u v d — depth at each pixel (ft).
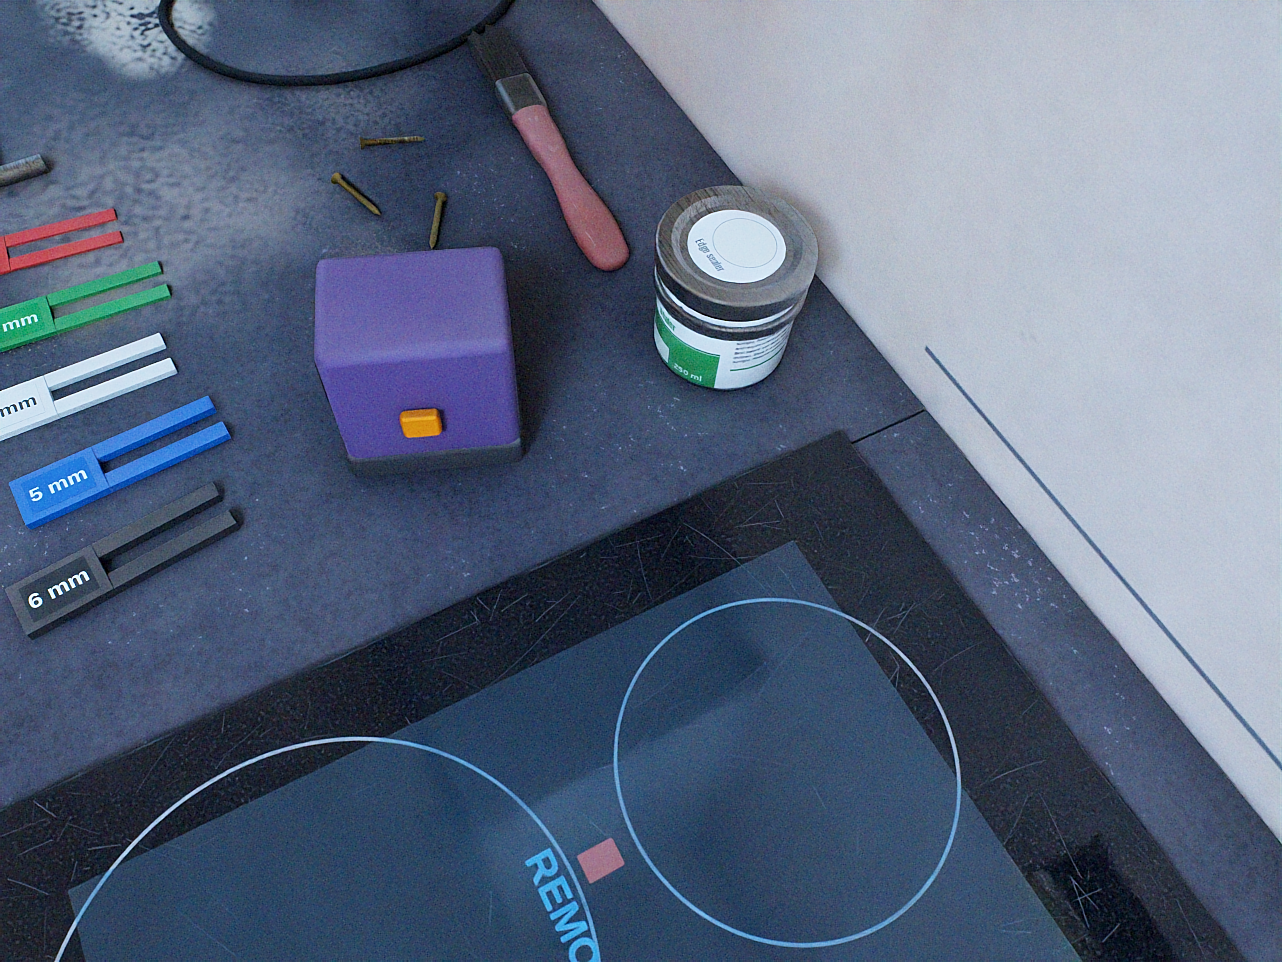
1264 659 1.339
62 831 1.342
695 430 1.745
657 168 2.075
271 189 1.992
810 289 1.924
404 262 1.498
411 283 1.478
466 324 1.443
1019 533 1.670
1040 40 1.269
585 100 2.172
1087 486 1.513
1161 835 1.427
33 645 1.491
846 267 1.860
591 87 2.195
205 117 2.088
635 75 2.223
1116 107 1.208
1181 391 1.287
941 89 1.459
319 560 1.584
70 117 2.069
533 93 2.104
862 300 1.855
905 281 1.716
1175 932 1.343
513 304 1.870
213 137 2.059
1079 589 1.624
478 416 1.565
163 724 1.441
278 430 1.704
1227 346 1.201
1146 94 1.165
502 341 1.435
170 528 1.600
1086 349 1.405
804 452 1.708
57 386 1.720
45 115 2.069
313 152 2.051
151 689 1.466
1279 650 1.310
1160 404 1.326
